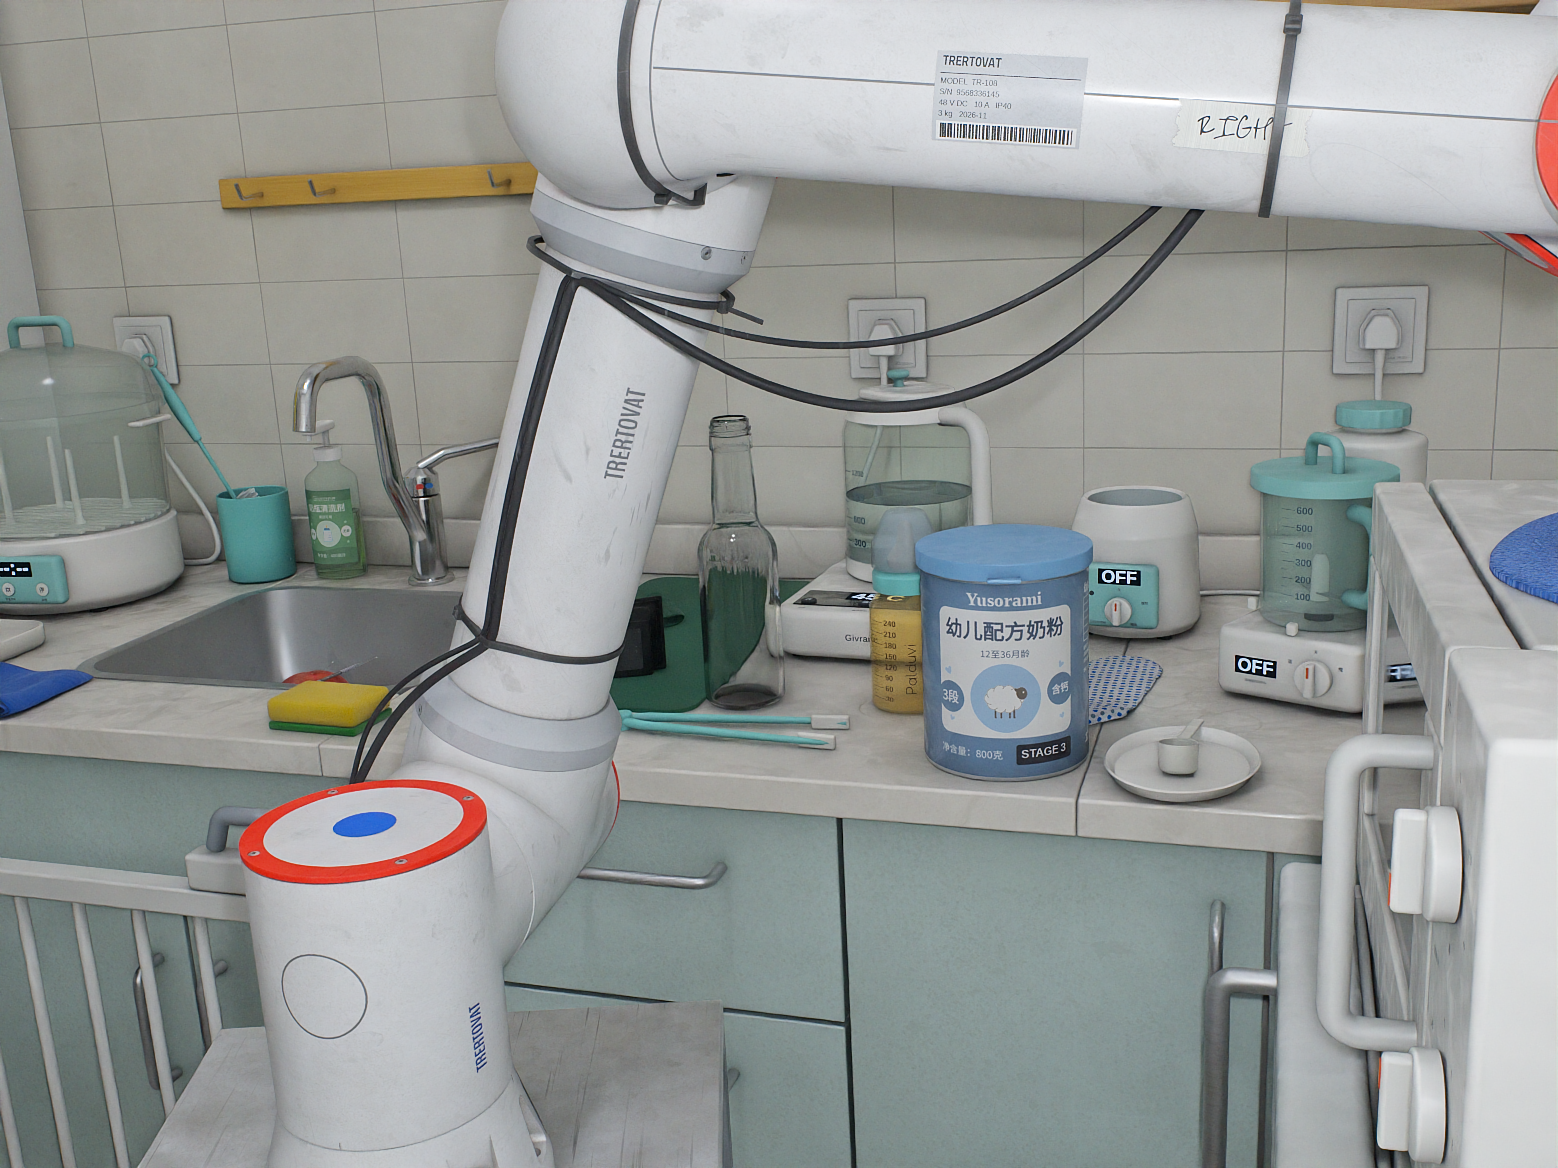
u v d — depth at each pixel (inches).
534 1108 32.11
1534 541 28.98
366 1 69.99
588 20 23.74
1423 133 21.31
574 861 34.37
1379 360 60.01
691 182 26.80
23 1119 61.80
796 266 67.12
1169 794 43.29
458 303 72.39
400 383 74.37
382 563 76.39
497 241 71.02
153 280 77.08
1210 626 59.93
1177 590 58.02
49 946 58.99
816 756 48.56
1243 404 62.99
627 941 51.05
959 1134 49.12
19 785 57.38
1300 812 42.68
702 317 30.93
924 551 45.97
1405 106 21.27
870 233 65.79
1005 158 22.91
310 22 71.07
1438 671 24.65
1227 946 44.87
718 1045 37.00
